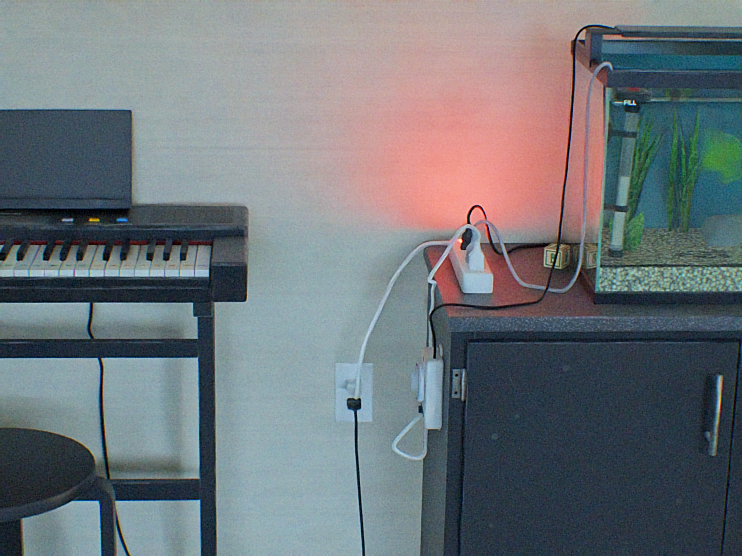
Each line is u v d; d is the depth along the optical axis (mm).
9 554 2852
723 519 2778
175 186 2971
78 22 2878
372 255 3030
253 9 2890
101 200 2873
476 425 2702
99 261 2708
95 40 2889
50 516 3137
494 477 2730
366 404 3106
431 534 2985
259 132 2952
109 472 3099
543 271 2866
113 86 2913
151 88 2918
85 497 2907
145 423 3095
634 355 2684
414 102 2954
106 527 2642
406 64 2934
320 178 2983
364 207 3003
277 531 3174
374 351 3082
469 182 3002
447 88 2950
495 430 2706
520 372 2680
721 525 2780
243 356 3070
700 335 2702
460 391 2697
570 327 2637
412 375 2806
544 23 2928
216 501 2941
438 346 2866
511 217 3025
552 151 2995
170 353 2842
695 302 2702
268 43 2908
